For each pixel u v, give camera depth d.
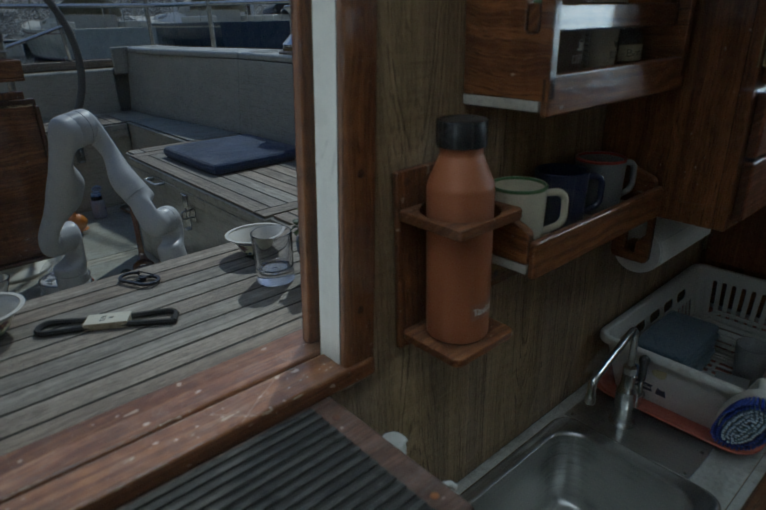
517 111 0.791
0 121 1.878
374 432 0.606
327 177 0.624
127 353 0.879
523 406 1.048
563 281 1.019
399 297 0.717
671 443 1.034
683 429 1.039
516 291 0.921
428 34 0.642
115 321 0.946
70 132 1.412
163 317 0.983
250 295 1.055
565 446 1.071
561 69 0.726
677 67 0.811
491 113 0.755
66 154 1.451
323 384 0.661
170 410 0.616
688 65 0.839
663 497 0.956
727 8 0.782
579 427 1.077
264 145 2.043
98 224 2.695
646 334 1.183
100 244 2.455
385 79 0.618
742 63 0.787
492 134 0.768
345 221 0.620
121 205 2.967
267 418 0.617
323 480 0.538
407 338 0.726
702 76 0.829
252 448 0.584
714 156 0.847
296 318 0.974
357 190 0.619
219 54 2.520
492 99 0.673
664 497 0.955
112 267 2.224
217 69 2.565
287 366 0.692
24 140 1.938
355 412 0.736
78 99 2.318
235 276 1.133
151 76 3.001
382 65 0.610
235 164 1.880
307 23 0.604
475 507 0.925
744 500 0.914
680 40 0.811
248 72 2.396
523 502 1.032
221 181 1.792
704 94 0.834
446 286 0.671
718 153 0.841
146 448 0.564
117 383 0.808
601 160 0.905
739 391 0.962
